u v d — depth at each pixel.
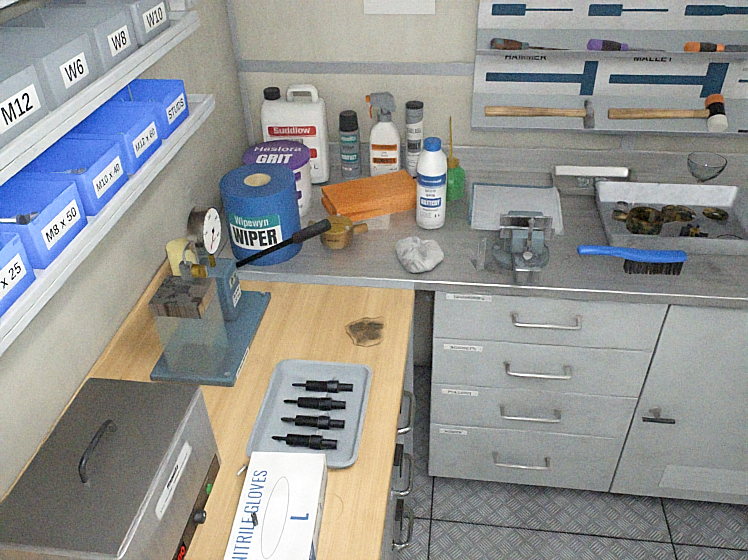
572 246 1.663
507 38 1.739
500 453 1.954
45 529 0.816
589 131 1.783
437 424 1.912
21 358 1.031
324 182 1.985
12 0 0.697
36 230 0.793
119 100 1.223
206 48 1.699
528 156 1.971
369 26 1.811
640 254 1.528
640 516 2.023
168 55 1.484
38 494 0.858
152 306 1.197
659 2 1.665
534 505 2.065
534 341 1.663
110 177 0.953
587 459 1.919
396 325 1.429
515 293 1.546
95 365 1.237
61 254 0.821
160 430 0.941
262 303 1.474
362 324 1.434
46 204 0.894
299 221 1.651
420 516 2.044
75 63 0.852
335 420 1.182
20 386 1.032
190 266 1.229
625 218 1.683
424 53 1.837
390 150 1.929
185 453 0.962
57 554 0.793
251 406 1.247
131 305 1.376
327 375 1.302
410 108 1.852
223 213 1.849
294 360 1.304
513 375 1.687
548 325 1.574
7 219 0.849
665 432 1.806
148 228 1.433
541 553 1.933
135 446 0.919
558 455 1.925
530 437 1.892
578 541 1.961
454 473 2.043
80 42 0.860
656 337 1.604
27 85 0.761
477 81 1.851
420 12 1.765
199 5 1.640
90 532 0.810
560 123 1.805
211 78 1.744
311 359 1.349
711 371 1.648
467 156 1.997
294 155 1.757
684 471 1.895
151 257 1.455
